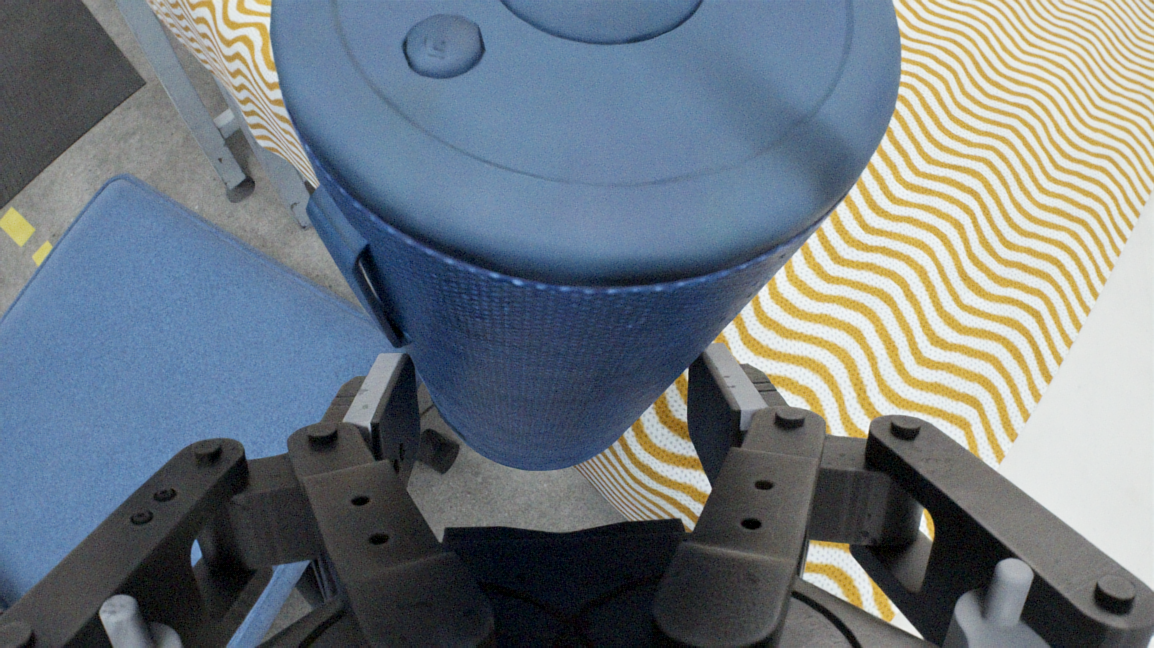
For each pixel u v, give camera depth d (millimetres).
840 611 73
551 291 68
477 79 67
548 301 71
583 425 145
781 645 69
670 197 65
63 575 72
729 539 78
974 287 316
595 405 124
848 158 69
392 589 66
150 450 564
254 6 395
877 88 72
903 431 110
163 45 903
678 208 64
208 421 577
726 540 78
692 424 158
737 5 74
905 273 318
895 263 321
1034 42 397
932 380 295
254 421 575
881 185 340
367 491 87
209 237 671
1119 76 389
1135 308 313
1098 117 370
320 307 633
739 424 125
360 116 64
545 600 77
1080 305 312
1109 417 287
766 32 73
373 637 59
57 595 68
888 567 108
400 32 68
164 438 570
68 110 1356
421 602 64
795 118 69
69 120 1339
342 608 74
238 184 1227
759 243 67
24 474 539
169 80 952
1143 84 387
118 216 671
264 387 592
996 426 285
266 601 524
